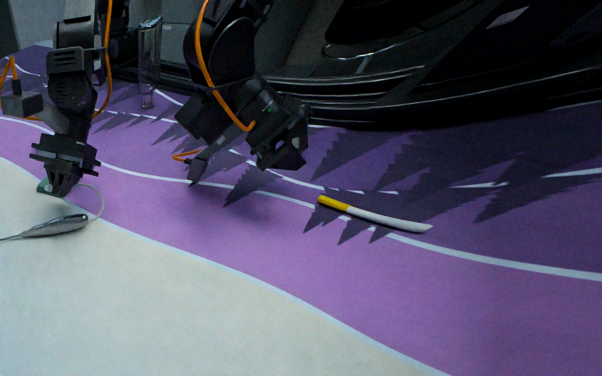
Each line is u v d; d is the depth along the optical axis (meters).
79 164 0.530
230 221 0.565
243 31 0.411
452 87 0.612
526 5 0.577
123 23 0.947
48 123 0.513
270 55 2.016
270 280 0.479
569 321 0.403
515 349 0.388
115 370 0.429
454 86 0.611
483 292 0.427
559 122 0.570
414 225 0.488
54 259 0.575
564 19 0.573
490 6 1.824
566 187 0.502
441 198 0.523
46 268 0.564
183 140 0.746
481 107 0.605
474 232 0.479
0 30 2.400
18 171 0.772
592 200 0.486
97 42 0.489
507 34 0.586
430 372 0.376
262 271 0.491
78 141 0.523
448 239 0.478
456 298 0.425
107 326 0.473
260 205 0.578
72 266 0.558
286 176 0.616
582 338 0.393
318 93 0.750
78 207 0.655
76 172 0.550
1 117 0.974
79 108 0.492
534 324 0.402
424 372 0.377
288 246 0.512
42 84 1.089
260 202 0.583
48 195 0.696
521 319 0.406
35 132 0.880
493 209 0.498
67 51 0.450
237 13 0.408
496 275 0.439
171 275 0.513
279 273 0.484
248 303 0.461
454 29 1.865
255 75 0.479
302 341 0.415
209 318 0.456
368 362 0.387
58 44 0.514
